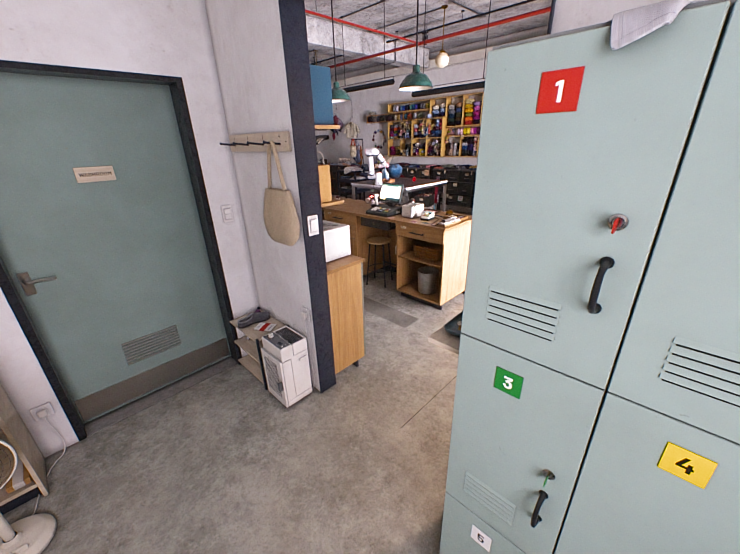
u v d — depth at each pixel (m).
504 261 0.666
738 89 0.395
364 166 8.097
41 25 1.507
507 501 0.853
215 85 2.074
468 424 0.871
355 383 2.447
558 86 0.516
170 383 2.485
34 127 1.661
